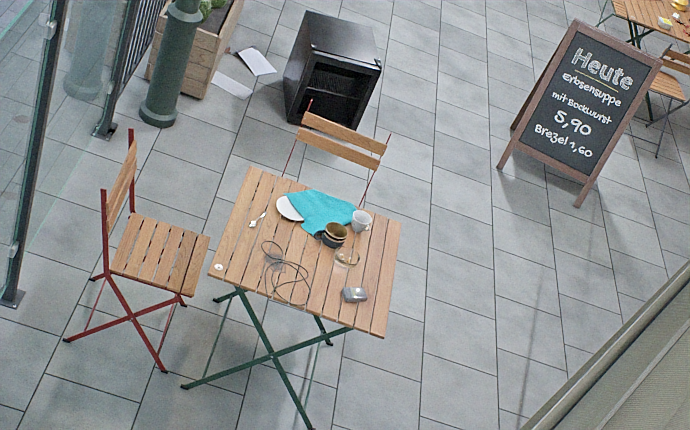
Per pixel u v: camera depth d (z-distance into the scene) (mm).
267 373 4124
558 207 5982
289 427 3948
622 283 5604
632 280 5665
